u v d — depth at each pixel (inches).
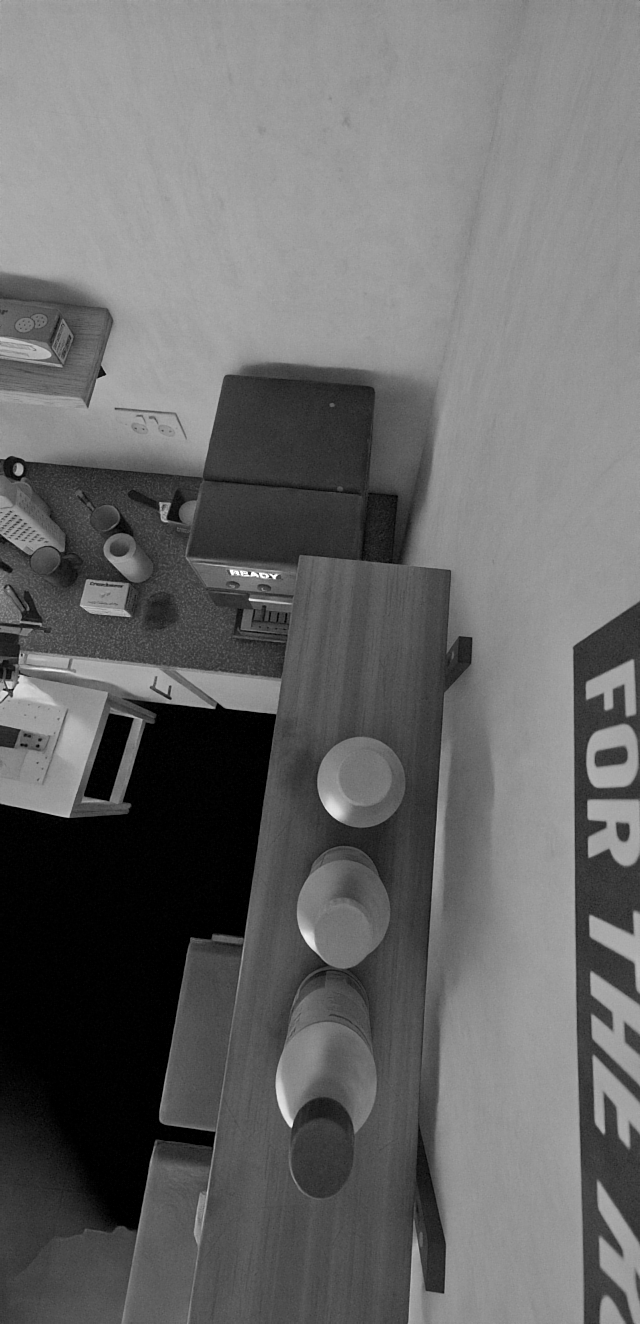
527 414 13.58
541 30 16.95
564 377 11.00
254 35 22.73
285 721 18.91
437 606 20.08
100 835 79.17
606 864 7.04
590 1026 7.03
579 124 11.94
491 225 22.40
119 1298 64.66
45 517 49.27
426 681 19.28
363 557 52.61
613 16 10.54
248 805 80.24
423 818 17.97
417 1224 14.68
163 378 42.22
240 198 28.75
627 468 7.78
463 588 20.25
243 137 26.14
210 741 82.94
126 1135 68.99
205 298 34.83
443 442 31.80
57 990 73.56
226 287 33.89
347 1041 12.25
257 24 22.40
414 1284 16.40
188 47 23.34
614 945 6.64
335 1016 12.98
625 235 8.77
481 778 14.48
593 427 9.20
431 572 20.46
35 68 24.67
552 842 9.12
